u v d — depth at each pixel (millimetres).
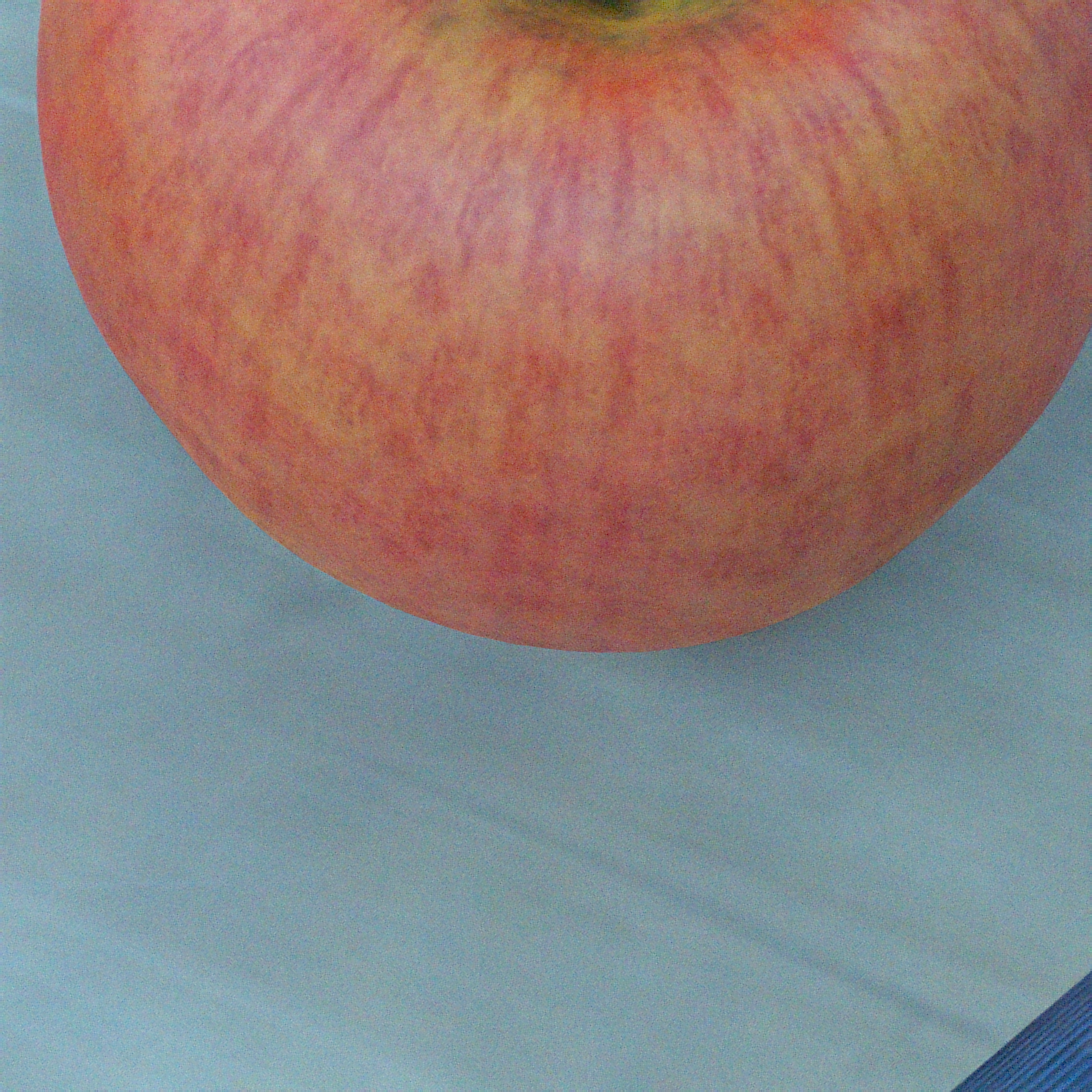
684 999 143
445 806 146
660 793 147
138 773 147
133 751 147
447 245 101
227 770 147
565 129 100
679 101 101
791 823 146
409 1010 142
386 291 103
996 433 119
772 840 146
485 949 144
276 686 149
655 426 104
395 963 143
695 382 103
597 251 100
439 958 143
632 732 148
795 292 101
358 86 102
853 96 100
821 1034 142
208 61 104
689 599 117
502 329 102
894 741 148
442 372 104
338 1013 142
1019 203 107
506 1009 142
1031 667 150
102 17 109
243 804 146
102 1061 141
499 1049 142
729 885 145
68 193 117
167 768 147
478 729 148
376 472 111
